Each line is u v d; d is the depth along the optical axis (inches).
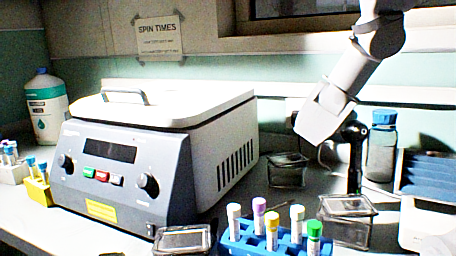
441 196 18.62
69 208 26.99
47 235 24.53
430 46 27.52
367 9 19.67
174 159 21.50
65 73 54.94
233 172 28.59
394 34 19.76
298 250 18.39
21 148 45.36
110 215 24.04
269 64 35.54
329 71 32.45
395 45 20.19
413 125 29.91
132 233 24.14
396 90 29.17
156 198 21.52
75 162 26.29
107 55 48.40
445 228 18.74
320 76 33.05
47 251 22.64
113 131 24.90
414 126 29.89
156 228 21.65
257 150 33.33
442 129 28.79
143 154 22.91
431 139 29.47
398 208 24.94
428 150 29.88
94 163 25.16
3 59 49.22
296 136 35.95
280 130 37.14
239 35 41.91
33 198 30.16
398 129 30.67
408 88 28.68
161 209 21.13
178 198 21.67
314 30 36.93
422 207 20.12
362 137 22.75
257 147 33.26
